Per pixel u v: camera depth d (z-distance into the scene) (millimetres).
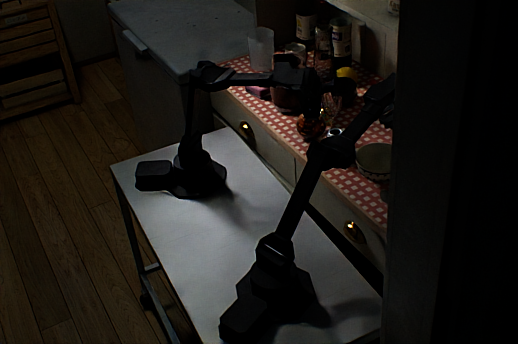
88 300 2688
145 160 2231
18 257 2932
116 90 4146
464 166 1016
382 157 1880
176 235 1905
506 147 1037
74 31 4321
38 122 3890
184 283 1746
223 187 2076
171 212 1993
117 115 3891
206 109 2622
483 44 887
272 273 1622
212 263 1800
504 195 1099
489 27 866
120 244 2954
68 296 2714
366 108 1698
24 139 3748
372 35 2274
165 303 2644
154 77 2807
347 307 1638
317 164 1584
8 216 3178
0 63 3669
